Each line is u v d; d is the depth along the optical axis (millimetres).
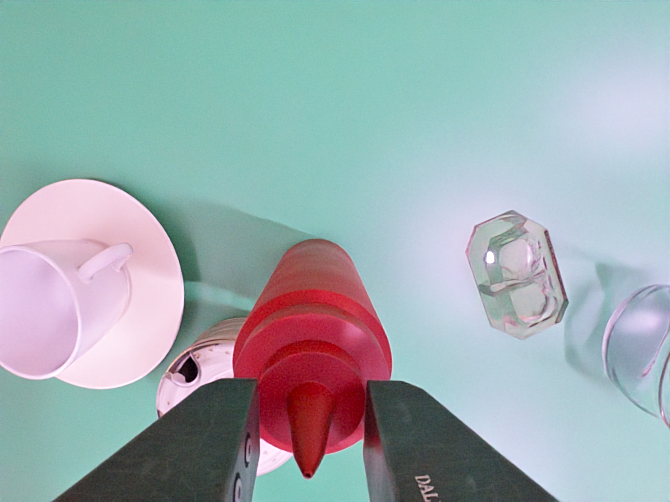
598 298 305
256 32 268
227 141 277
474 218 292
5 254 207
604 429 322
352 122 279
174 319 274
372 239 291
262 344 123
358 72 275
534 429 318
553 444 321
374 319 140
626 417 322
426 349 303
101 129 271
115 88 268
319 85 275
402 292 297
